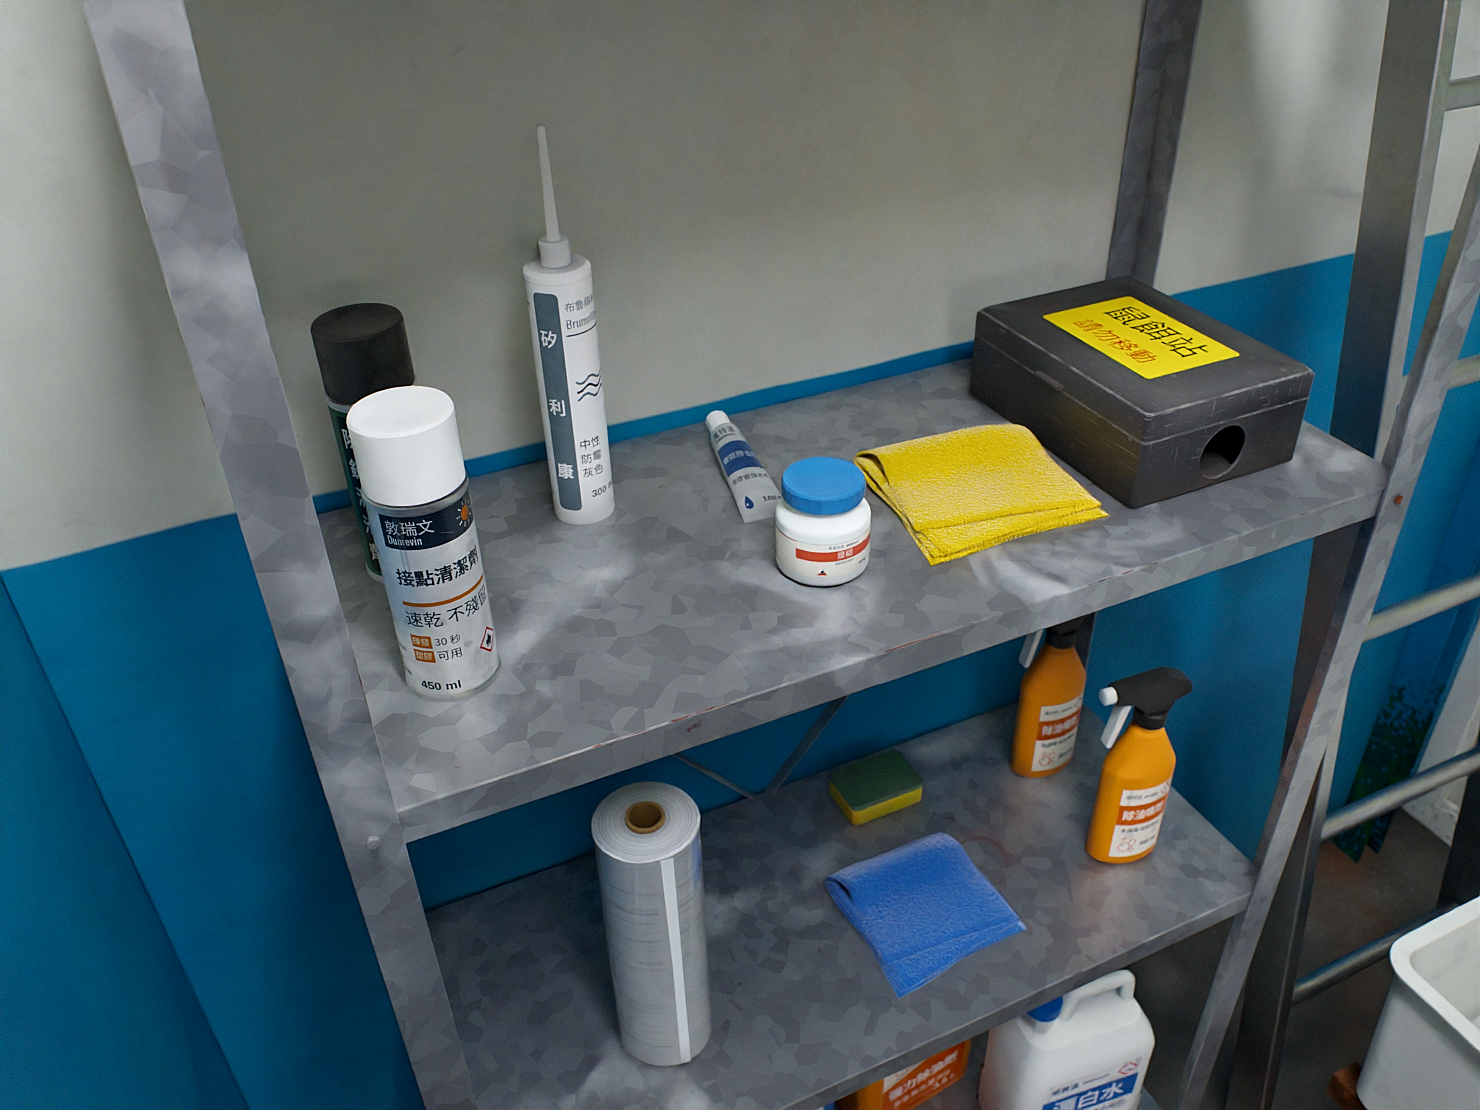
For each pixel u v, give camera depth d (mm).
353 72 853
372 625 881
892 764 1426
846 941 1257
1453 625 1903
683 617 879
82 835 965
